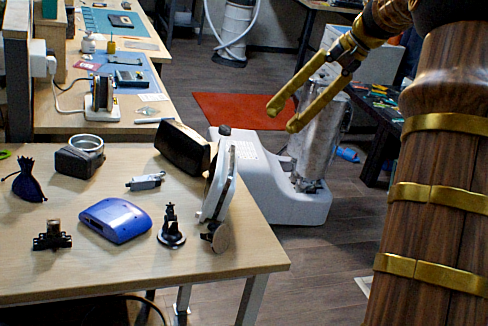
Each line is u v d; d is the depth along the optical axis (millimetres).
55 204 1160
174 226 1103
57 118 1437
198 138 1349
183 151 1358
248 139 2470
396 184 394
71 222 1116
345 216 2687
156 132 1424
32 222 1091
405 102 410
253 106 3746
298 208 2429
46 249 1028
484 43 379
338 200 2817
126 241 1096
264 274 1177
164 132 1402
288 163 2730
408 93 402
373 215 2750
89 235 1090
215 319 1892
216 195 1160
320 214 2478
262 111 3696
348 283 2218
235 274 1095
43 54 1382
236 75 4280
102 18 2461
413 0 439
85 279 977
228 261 1104
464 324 342
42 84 1614
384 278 374
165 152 1409
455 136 368
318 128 2271
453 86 369
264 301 2023
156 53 2173
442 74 383
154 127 1504
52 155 1336
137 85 1740
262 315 1955
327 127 2256
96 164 1315
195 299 1961
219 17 5170
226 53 4440
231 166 1181
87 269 1001
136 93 1694
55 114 1456
